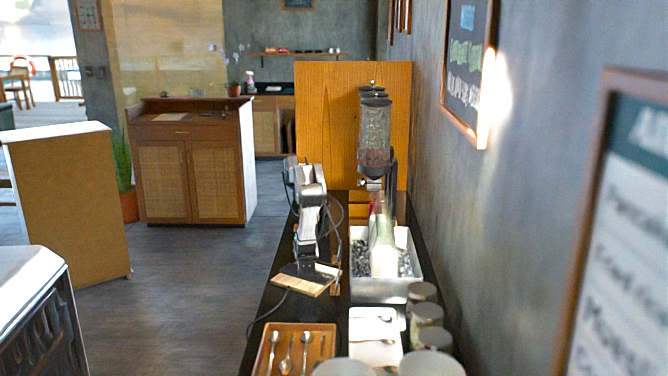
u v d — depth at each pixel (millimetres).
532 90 877
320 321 1531
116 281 3486
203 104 4447
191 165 4118
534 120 867
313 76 2584
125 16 6316
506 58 1025
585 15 681
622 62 588
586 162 634
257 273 3590
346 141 2695
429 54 2023
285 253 1980
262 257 3833
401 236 1991
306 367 1316
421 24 2258
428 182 2025
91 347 2780
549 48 804
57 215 3095
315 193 1546
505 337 1018
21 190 2934
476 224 1256
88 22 6402
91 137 3103
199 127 4008
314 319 1541
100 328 2952
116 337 2867
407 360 1126
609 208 599
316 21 6317
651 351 514
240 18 6334
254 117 6238
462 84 1388
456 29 1472
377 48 5925
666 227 491
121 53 6471
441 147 1743
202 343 2811
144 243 4082
